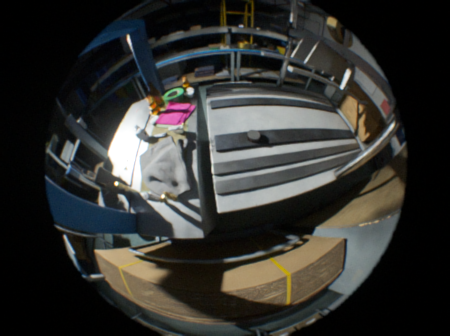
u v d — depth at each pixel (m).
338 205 0.572
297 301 0.100
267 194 0.337
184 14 1.682
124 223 0.221
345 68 0.140
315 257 0.191
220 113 0.506
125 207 0.304
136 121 0.519
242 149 0.413
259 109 0.518
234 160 0.381
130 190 0.292
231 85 0.644
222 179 0.364
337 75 0.195
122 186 0.256
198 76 1.695
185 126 0.459
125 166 0.384
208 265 0.351
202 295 0.155
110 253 0.216
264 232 0.803
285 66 0.485
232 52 1.170
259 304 0.127
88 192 0.959
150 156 0.393
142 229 0.274
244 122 0.475
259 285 0.169
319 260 0.173
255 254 0.313
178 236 0.274
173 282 0.189
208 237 0.802
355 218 0.211
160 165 0.350
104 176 0.232
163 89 0.604
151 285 0.148
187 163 0.379
